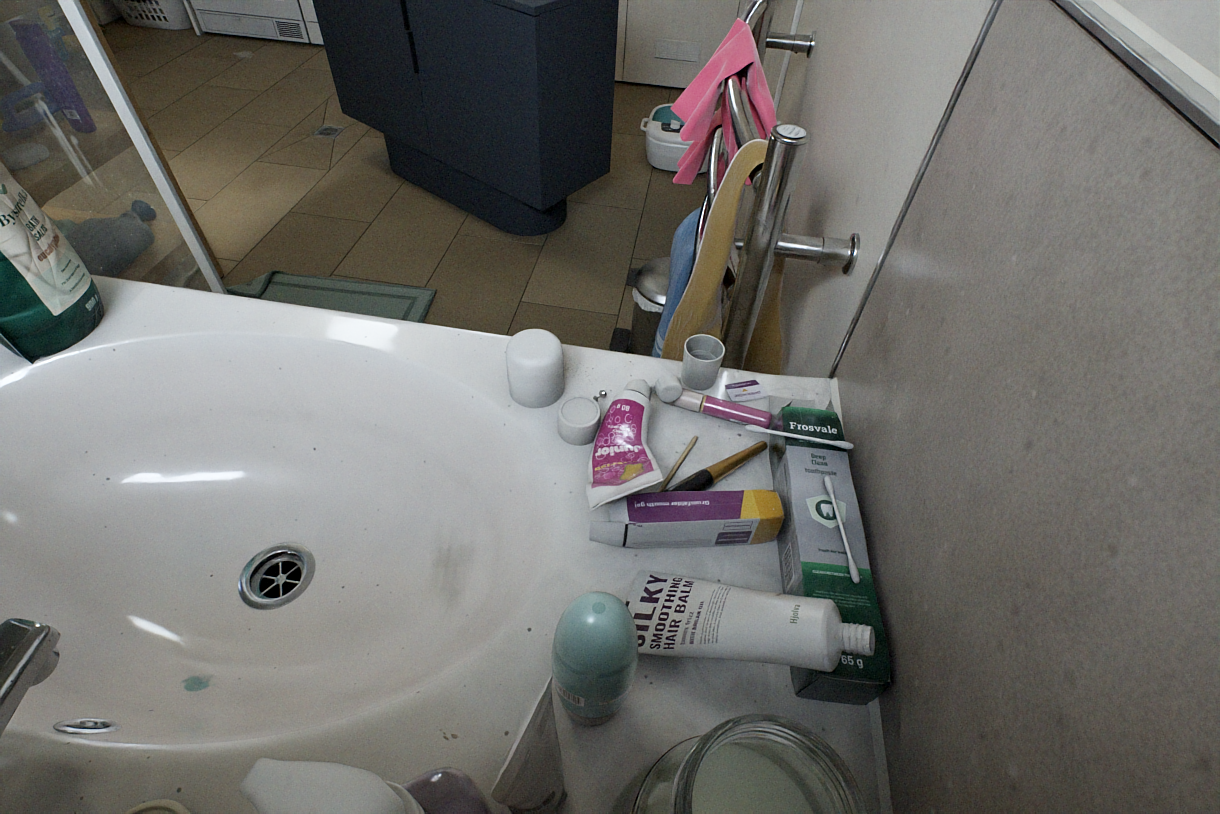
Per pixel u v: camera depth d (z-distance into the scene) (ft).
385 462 1.859
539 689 1.154
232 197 7.112
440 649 1.444
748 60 2.228
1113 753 0.607
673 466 1.518
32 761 1.042
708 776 0.836
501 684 1.157
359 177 7.543
